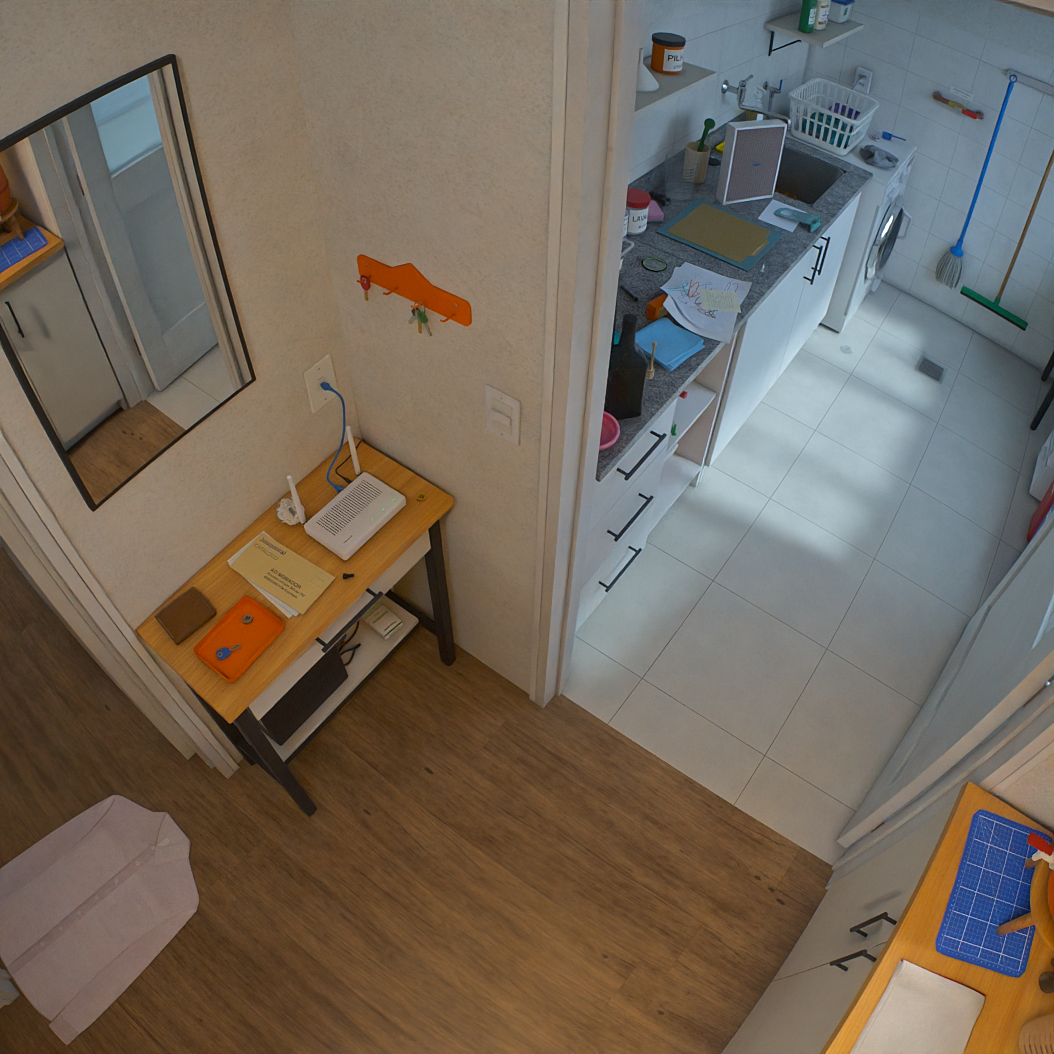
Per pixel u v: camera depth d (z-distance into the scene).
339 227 1.439
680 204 2.458
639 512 2.157
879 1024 1.015
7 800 2.097
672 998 1.832
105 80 0.911
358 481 1.796
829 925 1.650
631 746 2.286
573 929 1.961
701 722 2.328
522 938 1.947
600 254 1.165
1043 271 3.032
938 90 2.803
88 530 1.357
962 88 2.713
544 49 0.904
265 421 1.638
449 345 1.480
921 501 2.848
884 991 1.056
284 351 1.575
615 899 2.011
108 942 1.856
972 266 3.313
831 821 2.122
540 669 2.175
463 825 2.142
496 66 0.968
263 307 1.460
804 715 2.333
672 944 1.927
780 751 2.264
